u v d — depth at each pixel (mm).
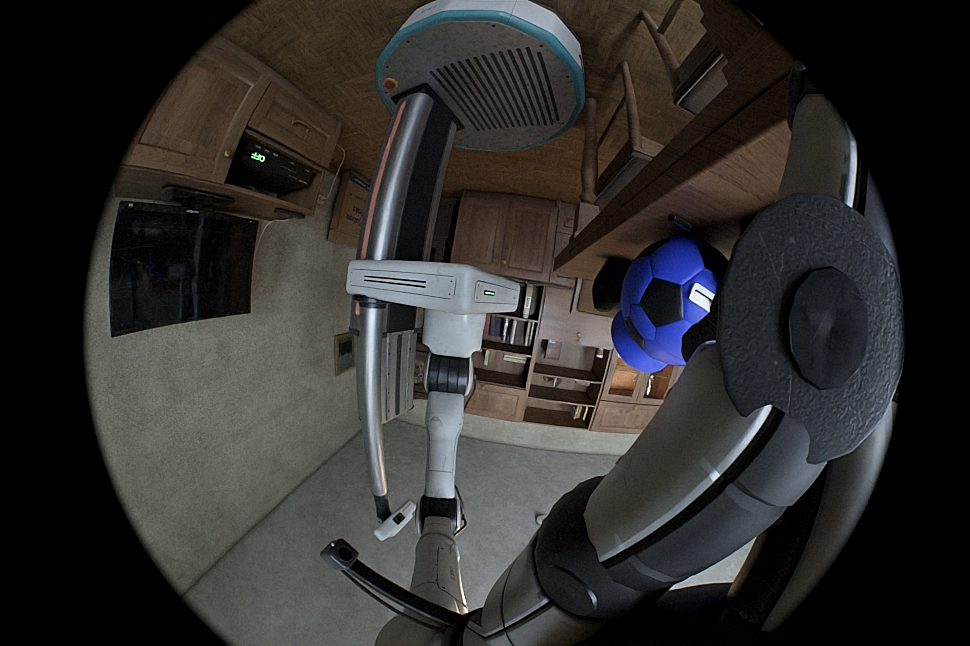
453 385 535
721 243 170
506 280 495
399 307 607
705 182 98
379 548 1026
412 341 698
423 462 2042
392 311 585
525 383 2144
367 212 504
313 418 1527
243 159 378
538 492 1845
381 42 320
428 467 455
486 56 305
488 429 2578
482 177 1478
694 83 132
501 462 2242
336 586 630
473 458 2246
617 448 2465
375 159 1216
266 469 965
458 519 398
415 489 1672
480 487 1843
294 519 948
